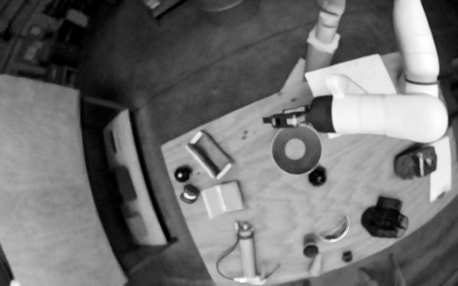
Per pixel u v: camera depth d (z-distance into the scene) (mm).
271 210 714
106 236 1019
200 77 1727
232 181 769
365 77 584
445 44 692
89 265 747
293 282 1390
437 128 113
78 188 957
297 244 672
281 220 699
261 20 1528
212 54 1691
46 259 453
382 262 1084
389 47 1099
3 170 355
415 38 107
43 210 604
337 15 460
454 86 688
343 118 246
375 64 562
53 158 810
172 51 1862
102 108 2309
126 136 1801
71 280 539
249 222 742
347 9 1222
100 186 2316
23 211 441
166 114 1853
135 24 2167
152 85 1939
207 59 1708
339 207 623
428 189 456
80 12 2957
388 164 553
